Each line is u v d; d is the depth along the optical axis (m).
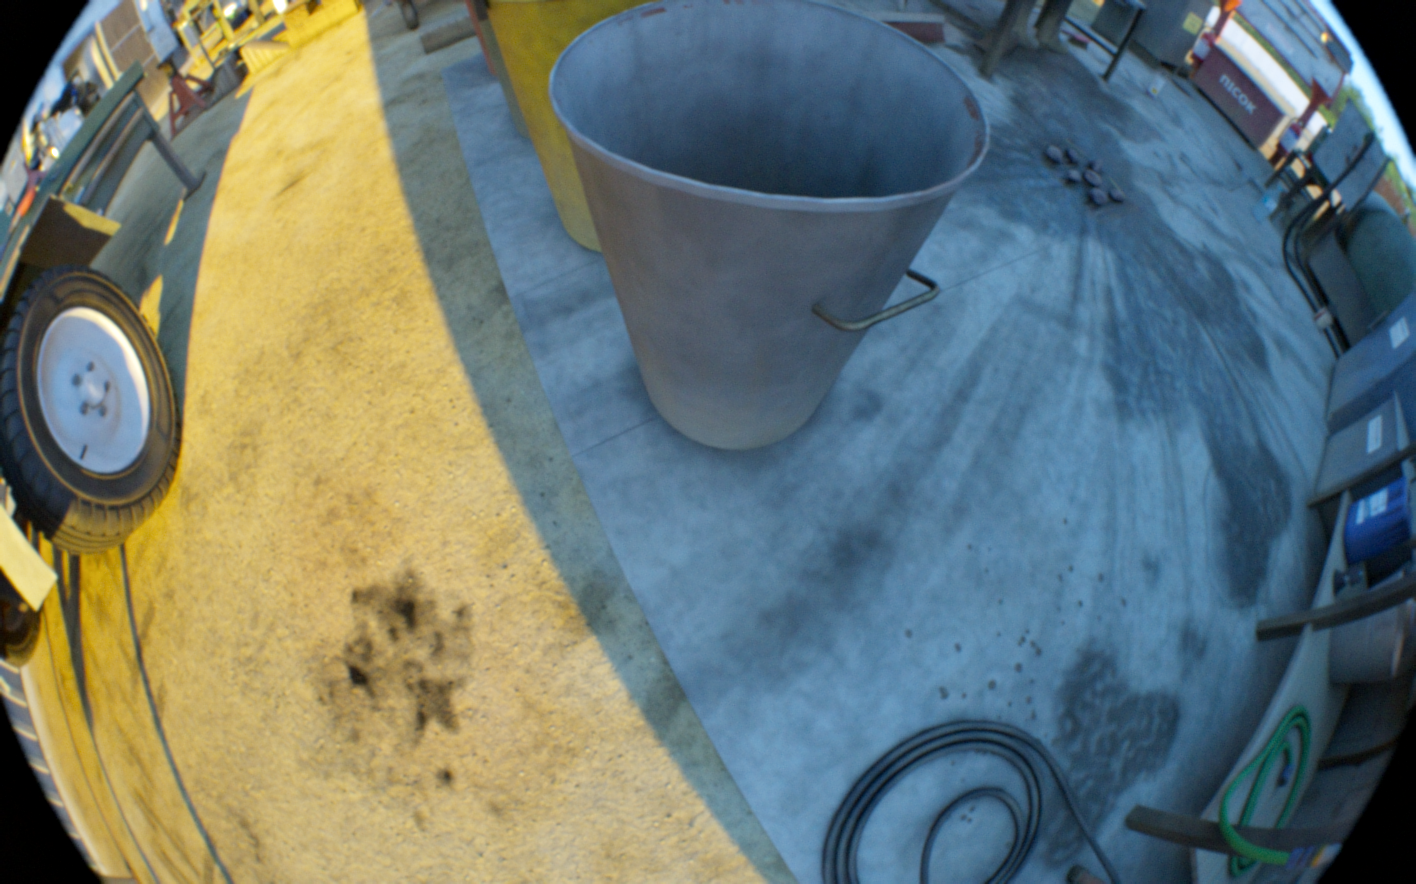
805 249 0.309
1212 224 1.120
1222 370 0.865
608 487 0.731
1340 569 0.465
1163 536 0.707
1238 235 1.135
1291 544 0.684
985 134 0.304
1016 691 0.621
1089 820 0.517
